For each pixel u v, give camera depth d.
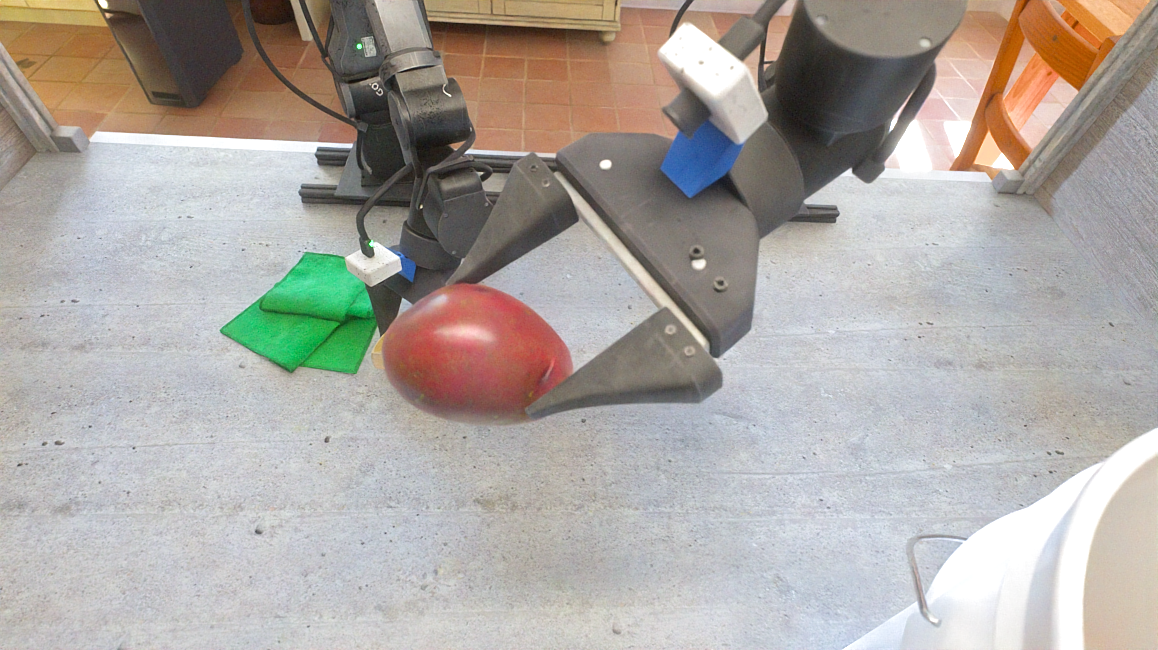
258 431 0.607
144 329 0.676
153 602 0.502
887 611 0.540
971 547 0.296
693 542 0.567
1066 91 2.947
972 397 0.699
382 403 0.638
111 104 2.315
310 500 0.566
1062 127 0.889
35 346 0.652
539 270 0.779
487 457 0.607
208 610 0.501
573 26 2.805
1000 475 0.637
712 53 0.213
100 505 0.550
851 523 0.590
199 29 2.305
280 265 0.752
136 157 0.864
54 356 0.646
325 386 0.646
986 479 0.632
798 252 0.838
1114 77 0.810
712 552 0.562
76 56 2.510
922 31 0.213
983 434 0.668
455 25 2.934
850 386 0.697
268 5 2.721
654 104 2.606
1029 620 0.215
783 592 0.544
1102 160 0.849
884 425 0.666
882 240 0.867
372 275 0.533
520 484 0.591
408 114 0.499
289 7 2.793
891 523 0.593
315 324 0.684
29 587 0.503
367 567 0.532
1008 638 0.216
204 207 0.809
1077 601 0.193
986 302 0.801
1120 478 0.224
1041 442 0.667
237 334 0.678
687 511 0.586
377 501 0.570
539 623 0.513
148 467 0.575
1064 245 0.889
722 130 0.241
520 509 0.575
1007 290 0.819
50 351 0.649
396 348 0.254
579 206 0.299
